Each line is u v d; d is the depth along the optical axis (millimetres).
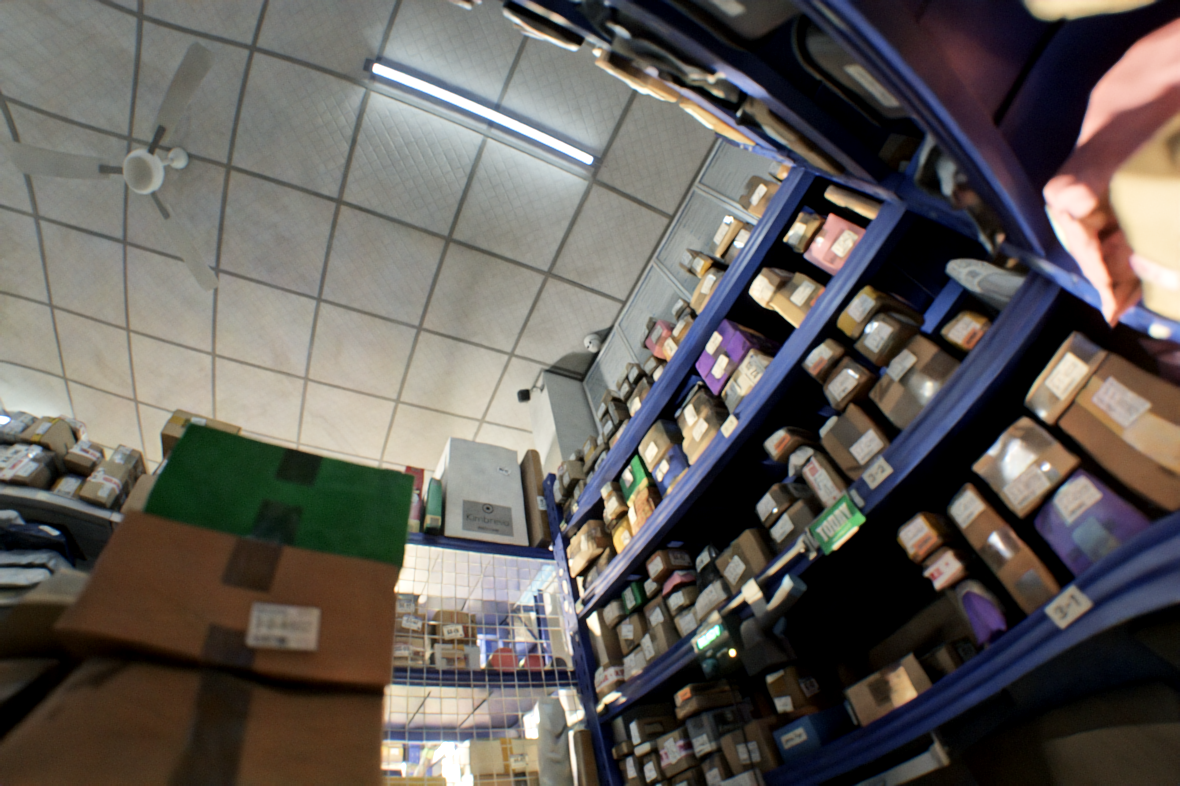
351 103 1906
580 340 2958
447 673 1287
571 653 1558
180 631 286
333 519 463
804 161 945
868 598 1054
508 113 2091
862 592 985
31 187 1625
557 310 2793
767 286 1101
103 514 1199
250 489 437
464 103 1988
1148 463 373
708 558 1107
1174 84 245
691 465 1187
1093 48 341
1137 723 496
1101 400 433
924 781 728
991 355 590
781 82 613
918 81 309
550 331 2871
